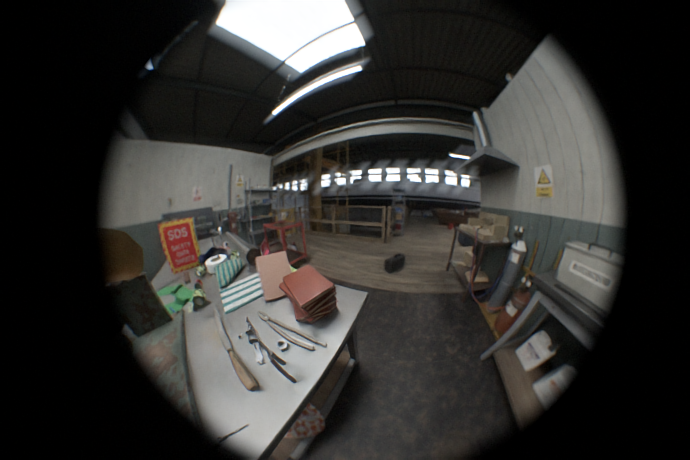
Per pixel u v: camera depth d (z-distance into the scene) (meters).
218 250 0.377
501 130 0.507
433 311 0.943
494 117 0.512
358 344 0.669
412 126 1.573
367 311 1.090
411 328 0.792
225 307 0.150
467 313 0.727
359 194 12.562
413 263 2.145
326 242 3.433
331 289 0.281
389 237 3.337
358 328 0.856
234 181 1.766
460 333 0.534
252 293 0.275
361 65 0.523
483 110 0.640
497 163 0.798
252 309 0.210
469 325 0.568
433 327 0.732
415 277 1.682
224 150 1.246
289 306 0.283
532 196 0.324
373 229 13.397
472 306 0.786
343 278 1.746
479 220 1.309
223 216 1.442
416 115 6.891
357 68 0.553
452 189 9.997
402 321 0.903
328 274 1.832
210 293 0.154
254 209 2.481
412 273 1.808
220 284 0.209
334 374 0.302
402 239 3.689
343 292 0.394
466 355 0.286
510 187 0.649
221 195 1.470
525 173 0.367
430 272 1.757
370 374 0.371
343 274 1.859
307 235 4.094
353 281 1.676
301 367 0.099
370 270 1.993
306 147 2.340
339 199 13.780
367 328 0.856
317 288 0.266
